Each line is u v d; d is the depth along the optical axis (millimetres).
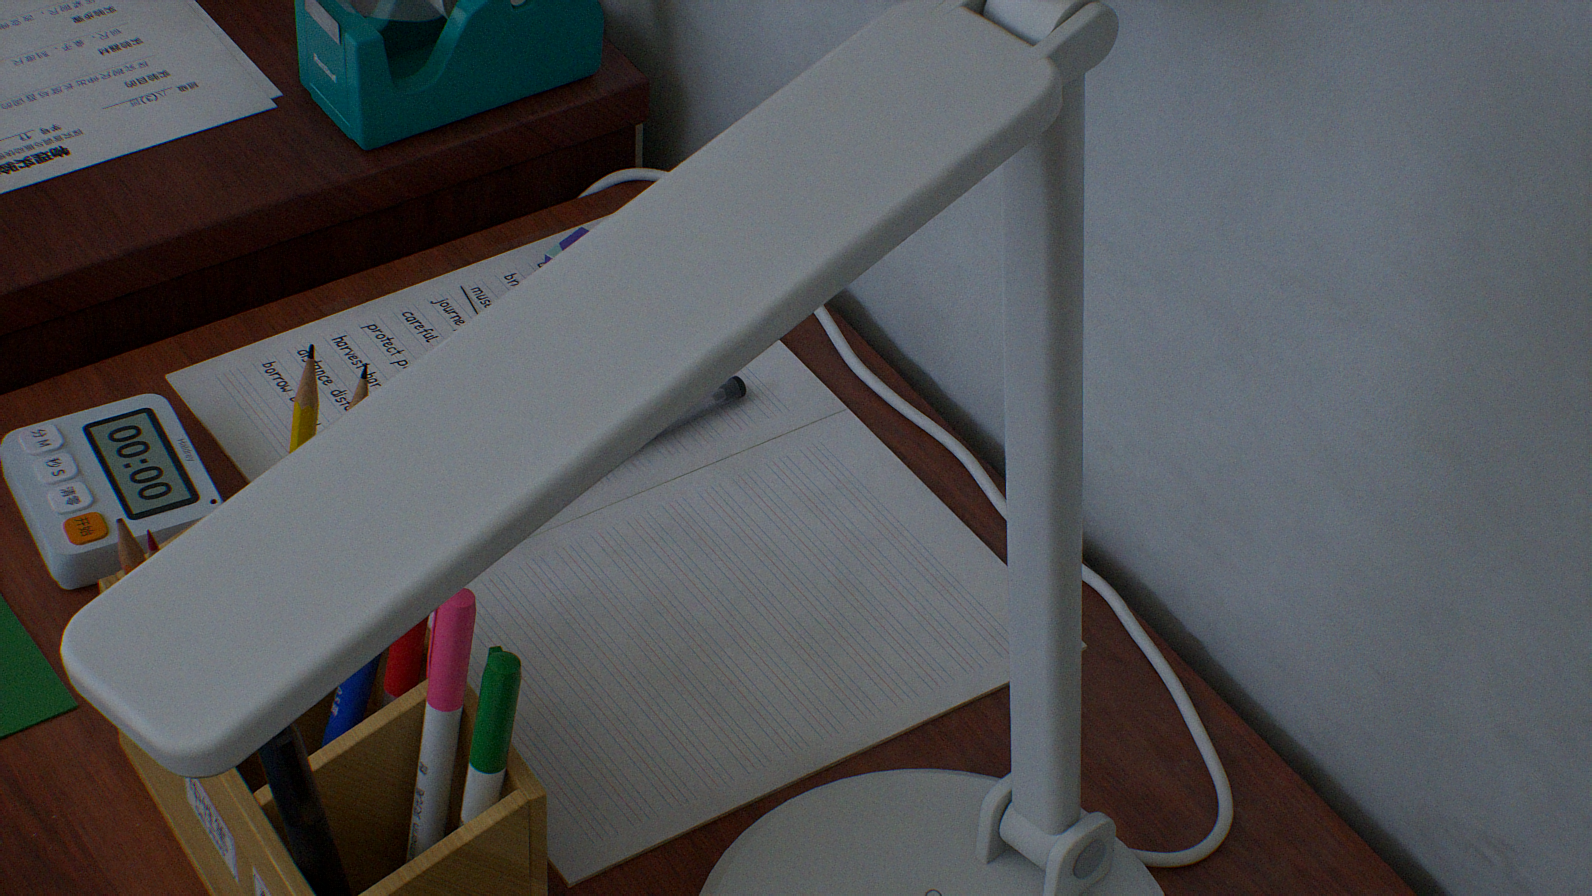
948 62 796
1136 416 1169
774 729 1130
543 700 1136
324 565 709
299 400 1045
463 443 728
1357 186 1016
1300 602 1119
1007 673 1155
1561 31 913
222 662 694
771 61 1313
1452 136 969
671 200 773
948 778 1093
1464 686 1055
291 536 715
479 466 724
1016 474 933
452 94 1324
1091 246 1157
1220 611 1165
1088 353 1183
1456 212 979
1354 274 1032
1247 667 1162
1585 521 976
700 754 1120
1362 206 1017
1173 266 1117
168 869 1075
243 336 1277
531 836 983
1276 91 1035
